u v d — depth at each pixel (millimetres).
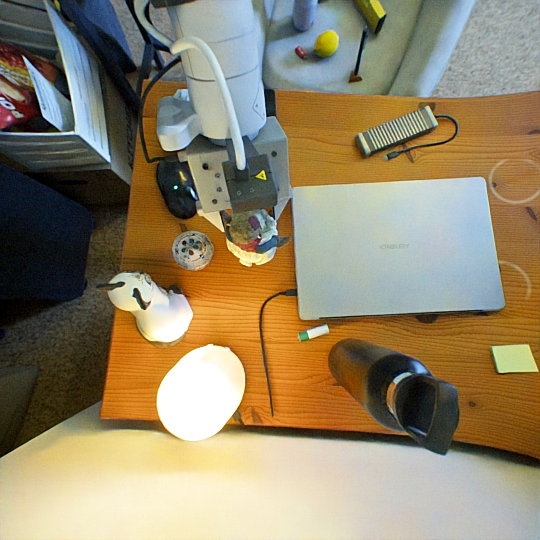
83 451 444
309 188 533
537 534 382
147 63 1260
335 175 557
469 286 513
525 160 565
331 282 510
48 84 888
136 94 1241
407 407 264
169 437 488
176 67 1408
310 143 564
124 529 308
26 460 439
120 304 396
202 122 317
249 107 307
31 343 1231
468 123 574
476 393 508
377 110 575
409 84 767
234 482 373
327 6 905
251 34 279
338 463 435
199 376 385
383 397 295
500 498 419
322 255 517
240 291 524
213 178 354
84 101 921
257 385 504
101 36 1263
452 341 519
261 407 499
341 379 412
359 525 322
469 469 467
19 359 1223
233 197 270
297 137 565
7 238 861
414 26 906
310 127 569
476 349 518
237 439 493
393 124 553
